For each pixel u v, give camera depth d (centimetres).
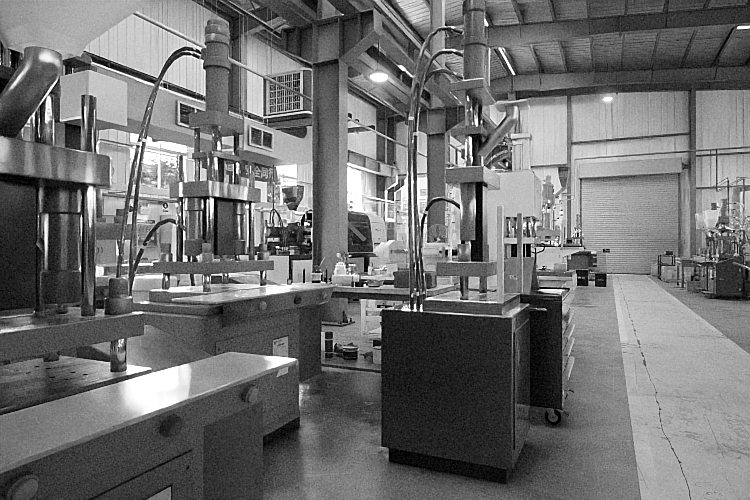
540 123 2198.3
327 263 736.3
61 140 362.1
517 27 1615.0
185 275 1249.4
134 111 619.8
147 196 1199.9
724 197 1912.8
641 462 261.0
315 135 738.5
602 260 2081.5
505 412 234.1
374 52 972.6
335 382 415.0
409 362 254.5
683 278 1318.4
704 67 1825.4
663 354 523.4
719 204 1919.5
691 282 1268.0
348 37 721.9
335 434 300.0
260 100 1590.5
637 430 306.5
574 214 2138.7
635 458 266.1
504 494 227.4
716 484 237.0
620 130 2064.5
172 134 700.1
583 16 1559.0
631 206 2040.1
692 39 1603.1
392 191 2477.6
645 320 765.4
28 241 118.3
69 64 367.1
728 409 346.3
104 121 348.5
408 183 273.2
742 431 305.1
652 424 317.0
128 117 612.0
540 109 2198.4
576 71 2062.2
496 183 275.2
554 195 1157.0
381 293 364.3
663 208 1992.6
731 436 297.0
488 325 237.5
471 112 258.7
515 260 335.5
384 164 2296.8
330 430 306.5
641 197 2025.9
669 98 1990.5
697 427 311.8
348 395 378.8
